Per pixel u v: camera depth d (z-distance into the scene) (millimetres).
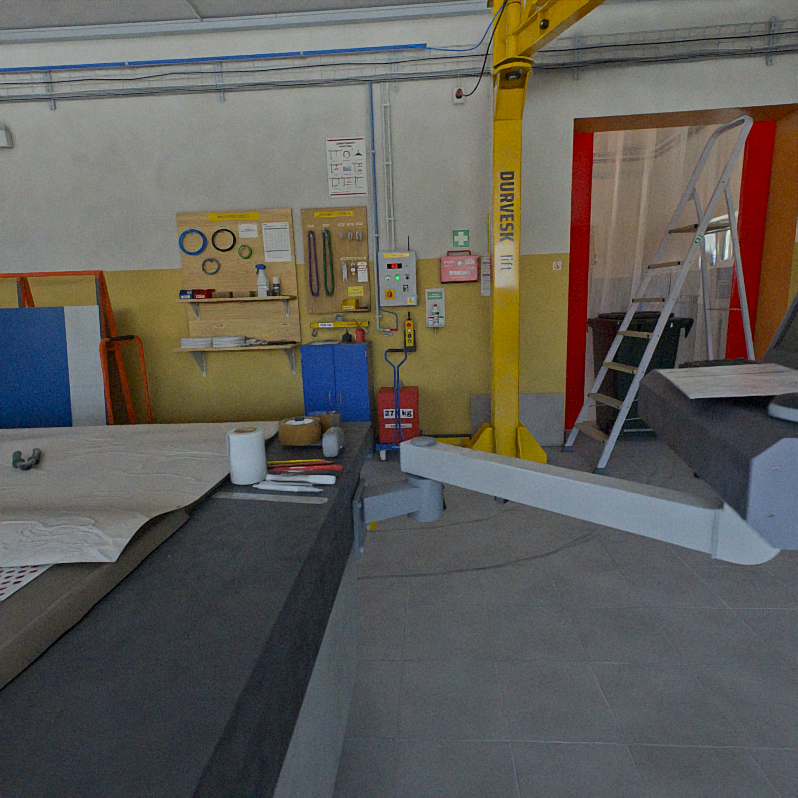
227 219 3952
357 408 3812
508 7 2862
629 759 1320
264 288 3923
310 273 3973
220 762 410
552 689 1558
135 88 3808
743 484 653
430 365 4095
